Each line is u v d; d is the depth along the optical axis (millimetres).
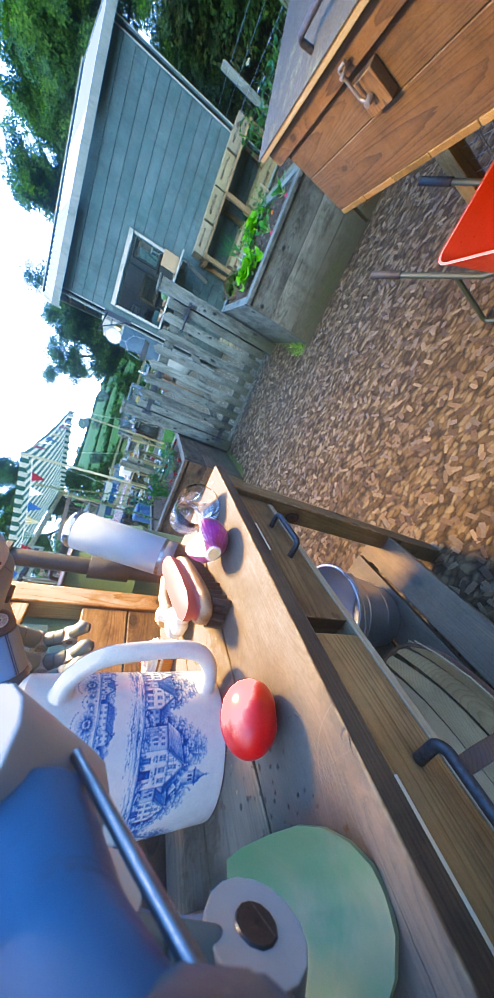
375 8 454
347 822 187
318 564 1457
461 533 930
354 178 791
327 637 334
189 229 3632
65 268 3370
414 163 672
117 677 336
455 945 133
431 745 236
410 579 759
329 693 227
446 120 564
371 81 544
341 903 175
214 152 3378
